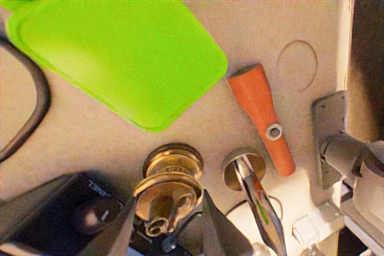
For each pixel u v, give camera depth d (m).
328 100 0.237
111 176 0.172
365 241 0.627
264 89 0.164
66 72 0.080
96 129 0.151
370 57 1.238
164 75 0.096
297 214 0.346
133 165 0.176
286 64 0.205
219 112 0.193
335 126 0.265
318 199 0.357
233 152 0.215
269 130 0.188
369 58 1.237
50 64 0.077
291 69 0.210
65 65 0.079
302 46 0.204
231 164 0.204
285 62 0.203
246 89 0.156
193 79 0.102
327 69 0.234
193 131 0.189
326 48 0.220
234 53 0.175
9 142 0.128
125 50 0.085
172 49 0.093
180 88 0.101
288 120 0.240
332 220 0.332
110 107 0.090
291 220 0.345
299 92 0.229
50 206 0.115
